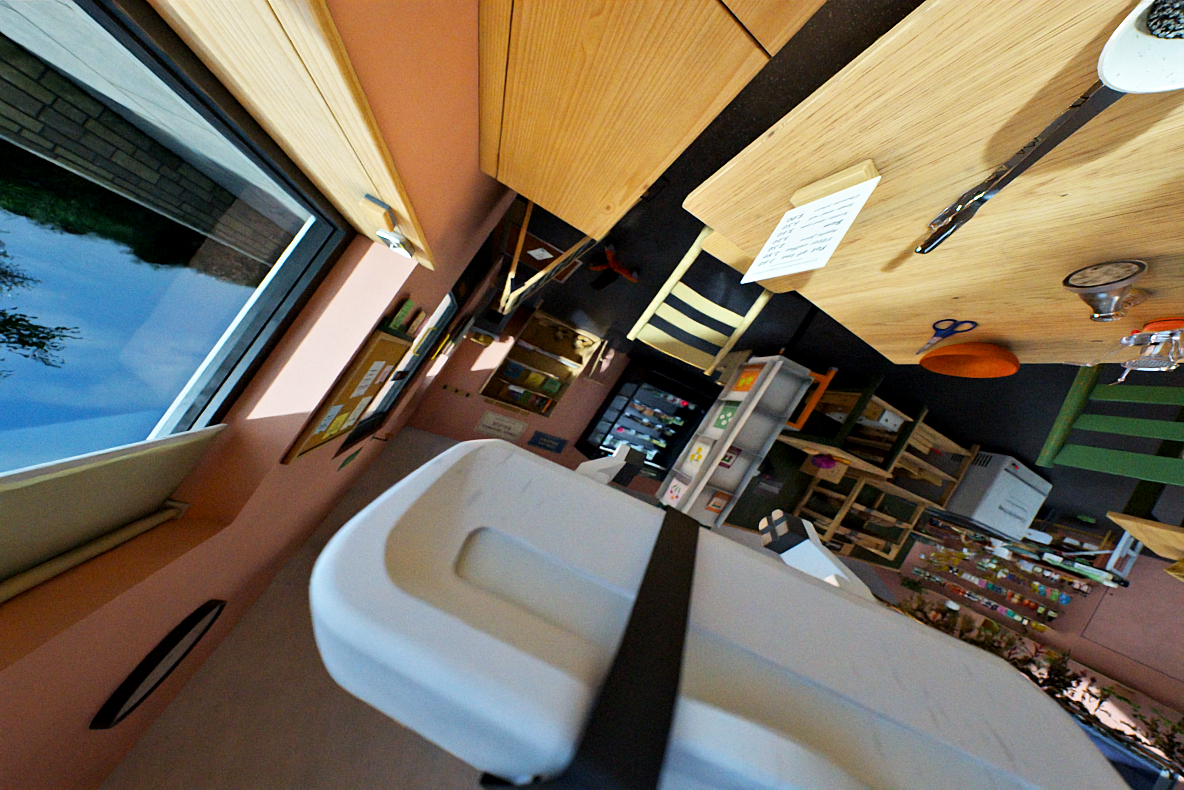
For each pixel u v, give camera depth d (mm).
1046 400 1768
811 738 63
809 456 2678
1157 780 4206
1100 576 3866
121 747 1442
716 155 1058
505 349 4252
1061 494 3481
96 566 721
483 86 701
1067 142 269
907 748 67
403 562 63
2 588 584
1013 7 214
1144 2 170
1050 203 317
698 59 506
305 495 1621
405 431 3964
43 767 861
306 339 973
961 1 219
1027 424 2139
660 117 622
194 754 1703
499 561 76
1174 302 367
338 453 1768
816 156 355
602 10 490
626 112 638
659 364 4197
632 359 4896
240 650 2042
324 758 1892
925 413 2521
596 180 858
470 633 52
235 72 416
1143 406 1510
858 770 61
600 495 105
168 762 1652
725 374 2778
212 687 1887
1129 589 5049
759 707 65
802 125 330
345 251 968
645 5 466
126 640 838
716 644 74
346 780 1872
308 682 2079
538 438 4607
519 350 4302
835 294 581
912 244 420
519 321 4250
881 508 3374
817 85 778
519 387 4065
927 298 506
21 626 574
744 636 76
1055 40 220
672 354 1098
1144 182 275
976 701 79
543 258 2394
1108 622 5038
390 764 1993
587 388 4733
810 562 128
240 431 958
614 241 1800
